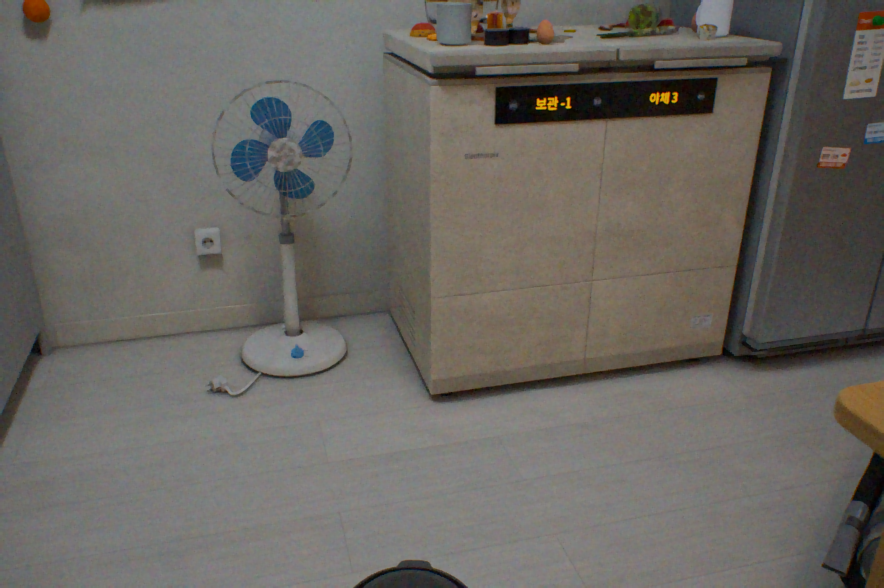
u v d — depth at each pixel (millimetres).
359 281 2619
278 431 2004
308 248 2523
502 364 2124
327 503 1741
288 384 2223
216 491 1779
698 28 2045
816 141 1978
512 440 1968
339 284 2604
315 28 2254
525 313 2076
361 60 2325
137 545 1616
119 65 2157
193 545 1617
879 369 2309
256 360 2275
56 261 2328
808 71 1904
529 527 1669
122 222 2333
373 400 2144
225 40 2203
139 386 2211
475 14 1977
